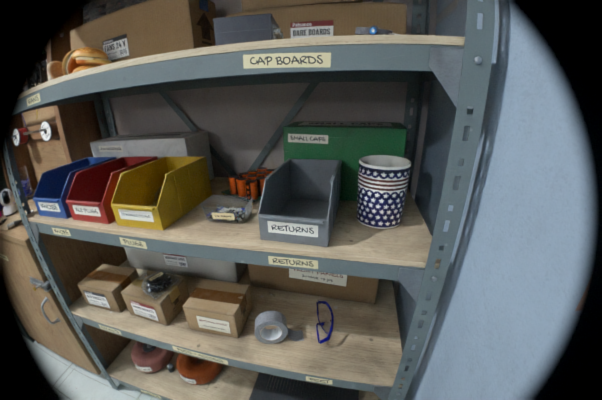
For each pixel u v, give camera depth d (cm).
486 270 38.8
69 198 67.8
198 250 59.7
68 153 91.2
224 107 92.8
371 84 79.8
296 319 87.5
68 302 91.2
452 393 44.3
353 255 51.6
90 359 104.8
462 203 42.2
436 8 67.0
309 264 54.6
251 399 96.4
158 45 70.2
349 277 90.3
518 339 28.2
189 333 82.3
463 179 40.6
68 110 88.4
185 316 89.0
